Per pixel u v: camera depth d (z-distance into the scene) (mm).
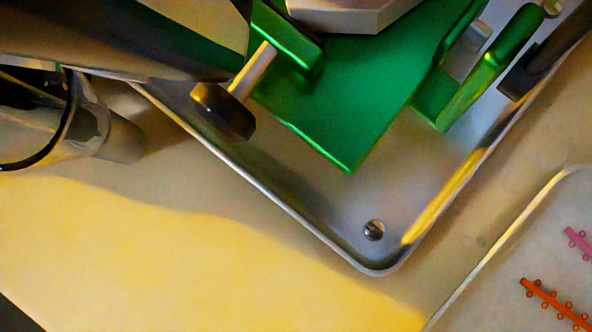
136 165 179
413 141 168
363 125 120
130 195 179
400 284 172
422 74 119
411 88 119
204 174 177
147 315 180
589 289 164
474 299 167
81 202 181
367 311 173
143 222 179
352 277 173
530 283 163
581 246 162
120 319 181
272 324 176
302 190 171
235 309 177
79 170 181
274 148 172
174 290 179
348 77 121
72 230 181
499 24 165
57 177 181
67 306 182
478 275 163
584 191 162
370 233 167
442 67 167
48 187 182
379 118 120
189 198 178
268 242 176
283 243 175
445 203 157
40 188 182
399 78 120
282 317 176
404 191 168
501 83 111
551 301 163
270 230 175
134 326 180
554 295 164
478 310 167
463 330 168
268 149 172
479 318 167
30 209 182
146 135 178
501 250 163
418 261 172
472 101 126
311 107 121
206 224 177
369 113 120
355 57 120
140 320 180
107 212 180
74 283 182
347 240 170
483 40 109
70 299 182
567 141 167
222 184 176
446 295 171
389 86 120
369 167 169
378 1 106
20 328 1137
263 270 176
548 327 166
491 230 169
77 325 182
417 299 172
